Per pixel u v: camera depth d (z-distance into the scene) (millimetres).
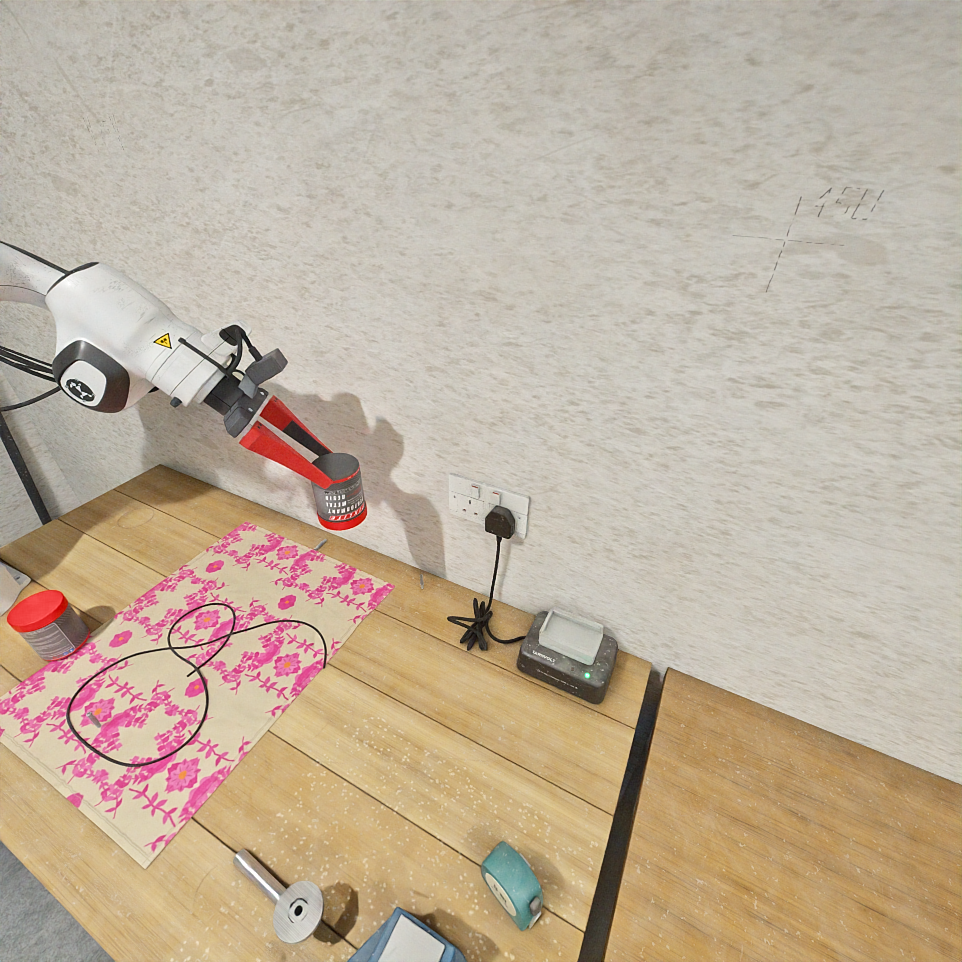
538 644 796
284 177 675
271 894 558
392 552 1027
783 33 391
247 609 910
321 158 634
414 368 743
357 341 768
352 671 808
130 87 718
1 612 896
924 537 534
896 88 378
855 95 390
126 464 1431
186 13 617
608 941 539
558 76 473
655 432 616
